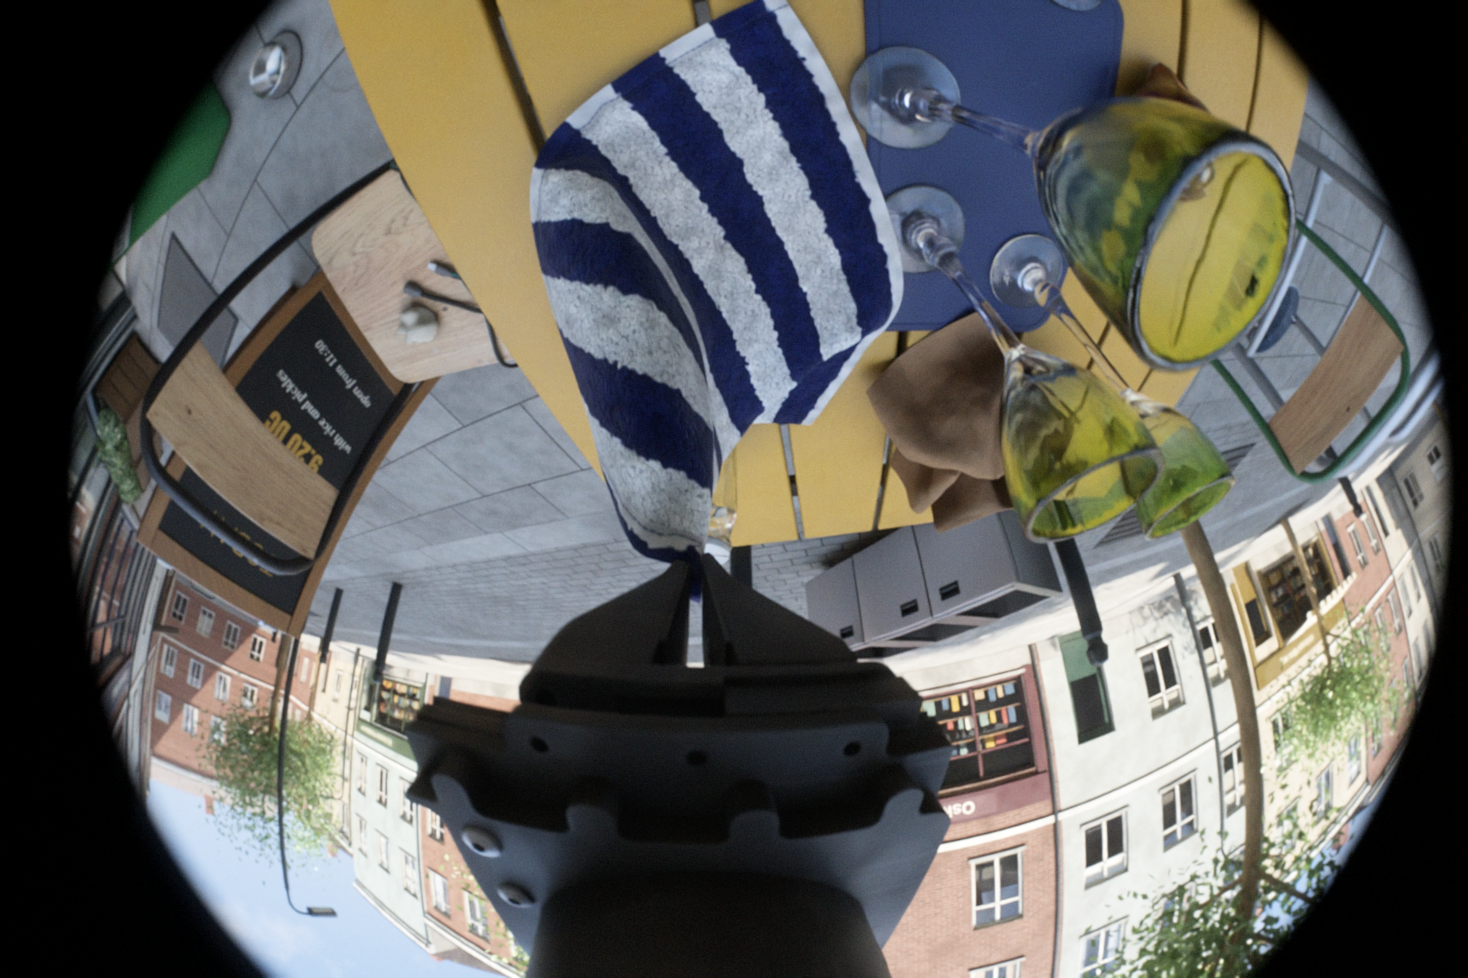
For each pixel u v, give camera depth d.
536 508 1.742
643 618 0.076
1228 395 1.147
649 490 0.130
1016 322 0.225
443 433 1.266
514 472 1.504
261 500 0.275
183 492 0.139
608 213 0.124
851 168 0.150
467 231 0.156
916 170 0.151
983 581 1.379
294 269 0.560
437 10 0.051
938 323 0.230
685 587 0.108
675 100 0.117
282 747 2.132
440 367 0.519
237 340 0.617
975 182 0.151
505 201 0.149
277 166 0.296
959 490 0.296
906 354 0.251
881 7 0.083
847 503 0.412
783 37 0.098
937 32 0.089
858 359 0.252
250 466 0.256
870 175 0.152
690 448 0.133
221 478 0.205
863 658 2.223
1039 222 0.164
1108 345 0.233
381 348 0.459
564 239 0.128
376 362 0.722
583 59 0.098
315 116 0.267
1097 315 0.213
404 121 0.092
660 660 0.068
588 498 1.692
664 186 0.148
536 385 0.258
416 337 0.425
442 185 0.130
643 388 0.127
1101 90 0.088
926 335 0.241
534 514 1.786
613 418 0.133
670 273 0.160
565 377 0.256
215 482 0.195
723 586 0.101
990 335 0.234
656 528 0.129
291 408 0.500
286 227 0.448
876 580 1.863
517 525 1.870
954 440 0.243
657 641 0.067
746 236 0.180
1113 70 0.075
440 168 0.122
